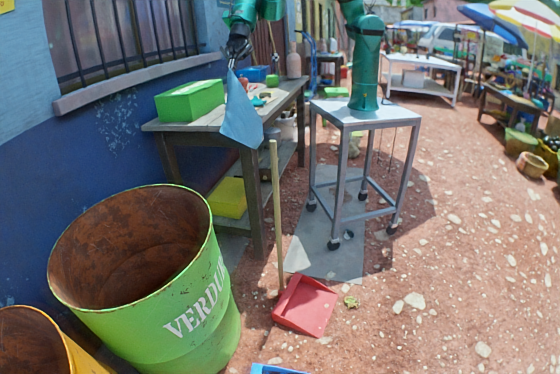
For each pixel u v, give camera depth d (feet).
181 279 1.901
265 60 8.847
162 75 3.668
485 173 6.209
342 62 21.068
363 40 3.040
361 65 3.258
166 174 4.034
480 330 2.755
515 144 6.613
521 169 5.958
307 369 2.815
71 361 1.220
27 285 2.051
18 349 1.616
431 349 2.740
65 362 2.058
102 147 3.002
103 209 2.852
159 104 3.334
